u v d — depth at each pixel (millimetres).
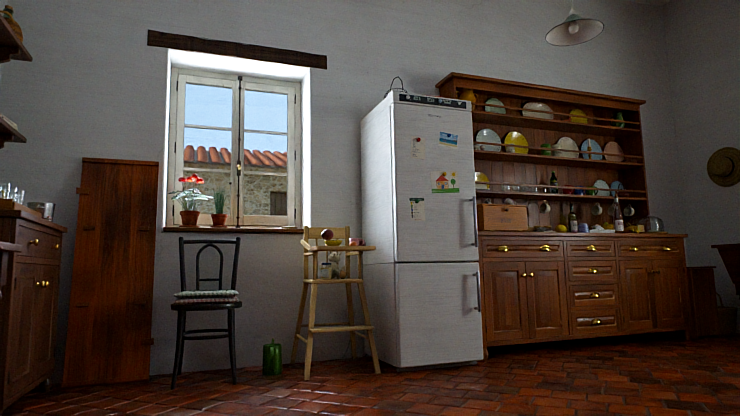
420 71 4029
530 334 3475
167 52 3327
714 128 4663
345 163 3689
